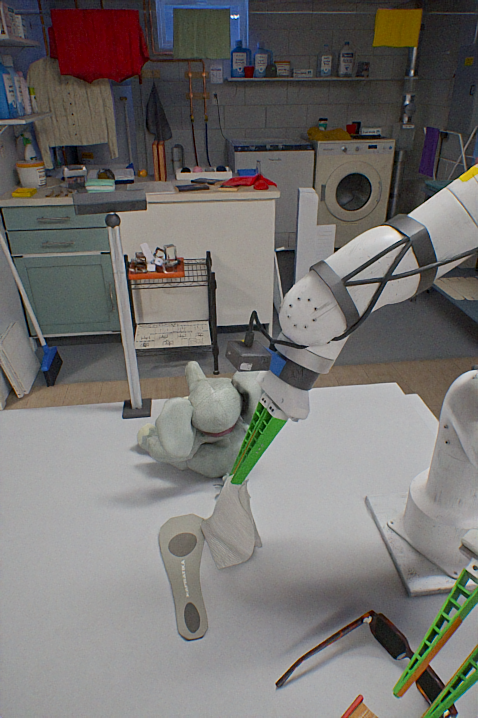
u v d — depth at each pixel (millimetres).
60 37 2899
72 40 2921
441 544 722
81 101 3224
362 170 4403
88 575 738
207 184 2919
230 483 692
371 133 4587
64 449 990
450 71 4295
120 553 772
